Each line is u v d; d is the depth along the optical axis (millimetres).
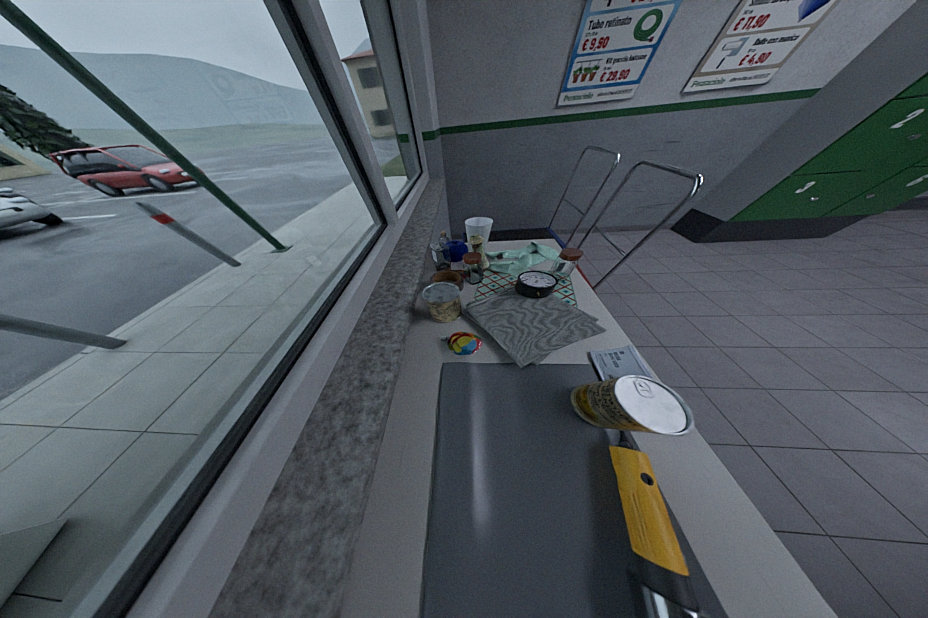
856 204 1536
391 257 640
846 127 1171
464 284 580
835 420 870
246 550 209
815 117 1273
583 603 195
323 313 383
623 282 1628
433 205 987
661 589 175
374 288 526
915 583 582
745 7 1009
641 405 231
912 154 1249
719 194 1761
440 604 195
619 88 1271
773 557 206
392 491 267
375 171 555
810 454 798
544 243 716
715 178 1733
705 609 188
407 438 310
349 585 215
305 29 349
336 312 392
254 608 183
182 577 167
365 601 207
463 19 1072
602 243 2096
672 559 184
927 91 1012
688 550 213
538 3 1023
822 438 830
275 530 218
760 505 712
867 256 1622
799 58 1150
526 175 1761
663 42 1117
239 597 188
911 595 569
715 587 197
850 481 737
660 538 194
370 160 529
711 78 1222
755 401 946
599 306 476
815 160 1291
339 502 230
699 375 1052
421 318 494
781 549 210
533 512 241
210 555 185
